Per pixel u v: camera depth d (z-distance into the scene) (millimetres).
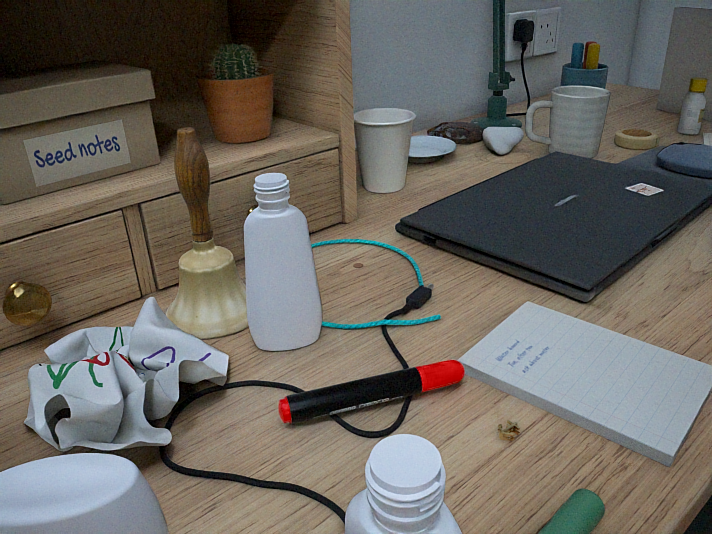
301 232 425
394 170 740
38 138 479
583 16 1242
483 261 569
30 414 403
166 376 386
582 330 457
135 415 373
